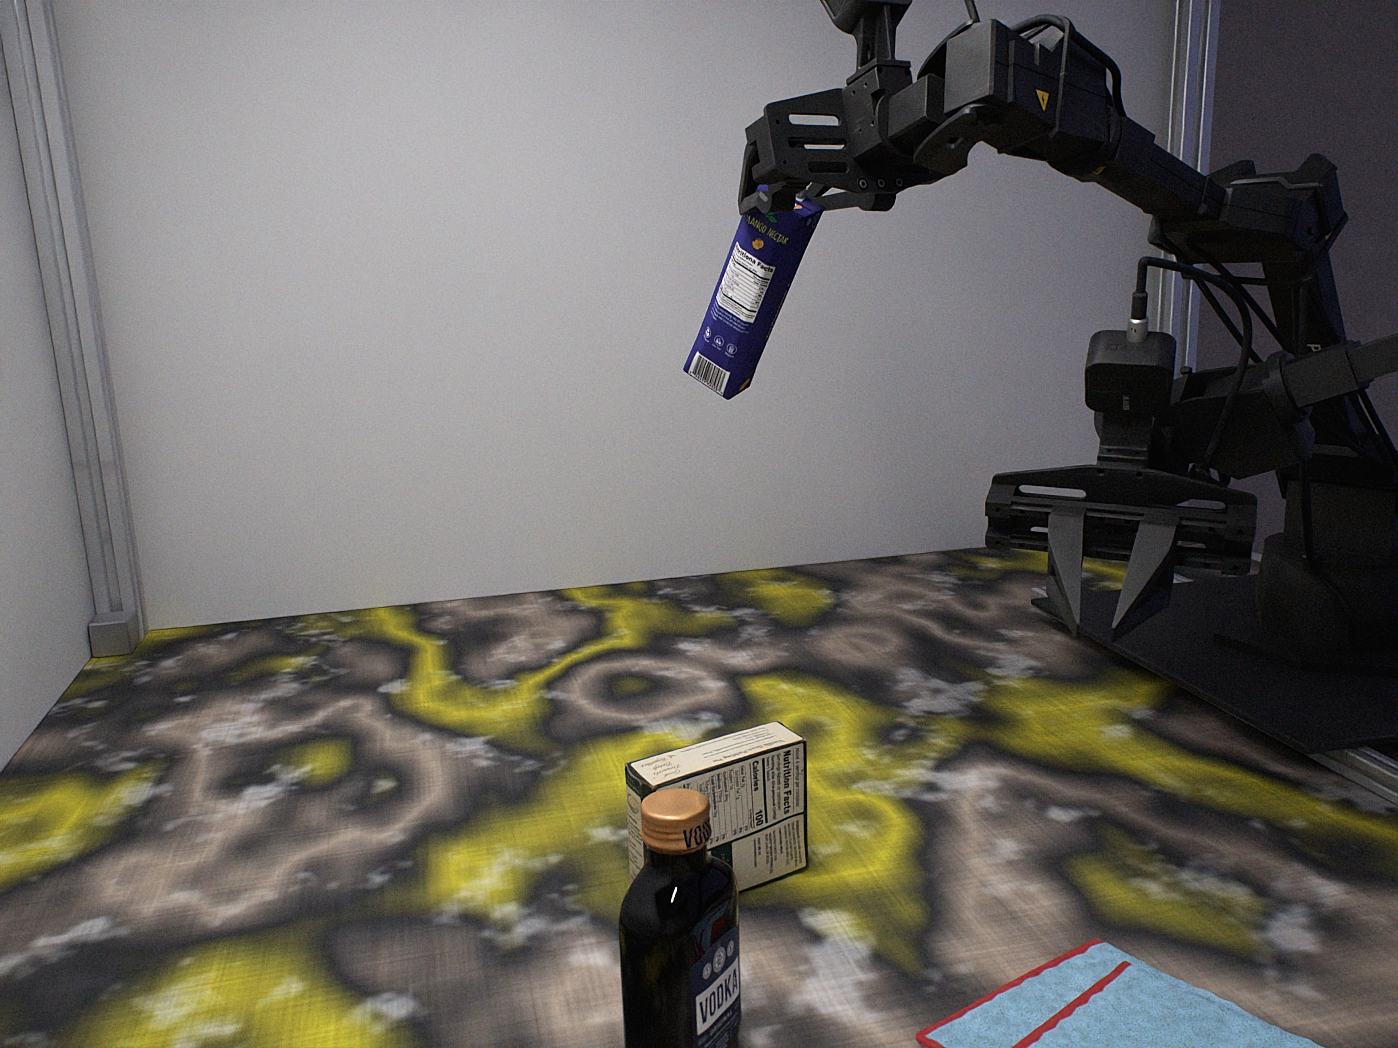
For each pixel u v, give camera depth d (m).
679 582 1.390
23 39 1.111
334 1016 0.615
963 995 0.613
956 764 0.882
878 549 1.465
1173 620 1.109
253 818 0.837
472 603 1.336
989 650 1.123
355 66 1.210
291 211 1.224
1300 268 0.896
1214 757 0.880
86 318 1.164
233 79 1.186
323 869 0.763
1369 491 0.994
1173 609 1.142
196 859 0.783
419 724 0.994
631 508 1.378
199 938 0.692
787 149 0.718
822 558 1.450
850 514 1.446
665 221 1.317
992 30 0.645
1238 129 2.354
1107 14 1.390
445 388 1.299
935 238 1.397
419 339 1.281
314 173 1.222
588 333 1.323
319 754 0.941
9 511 1.002
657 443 1.369
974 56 0.651
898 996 0.614
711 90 1.299
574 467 1.352
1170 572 0.681
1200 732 0.924
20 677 0.993
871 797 0.834
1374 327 2.521
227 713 1.035
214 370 1.239
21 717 0.987
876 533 1.460
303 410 1.268
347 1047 0.591
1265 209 0.792
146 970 0.663
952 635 1.169
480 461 1.325
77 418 1.181
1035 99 0.659
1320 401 0.720
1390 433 2.588
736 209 1.334
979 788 0.842
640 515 1.383
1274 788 0.829
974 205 1.400
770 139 0.712
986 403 1.458
